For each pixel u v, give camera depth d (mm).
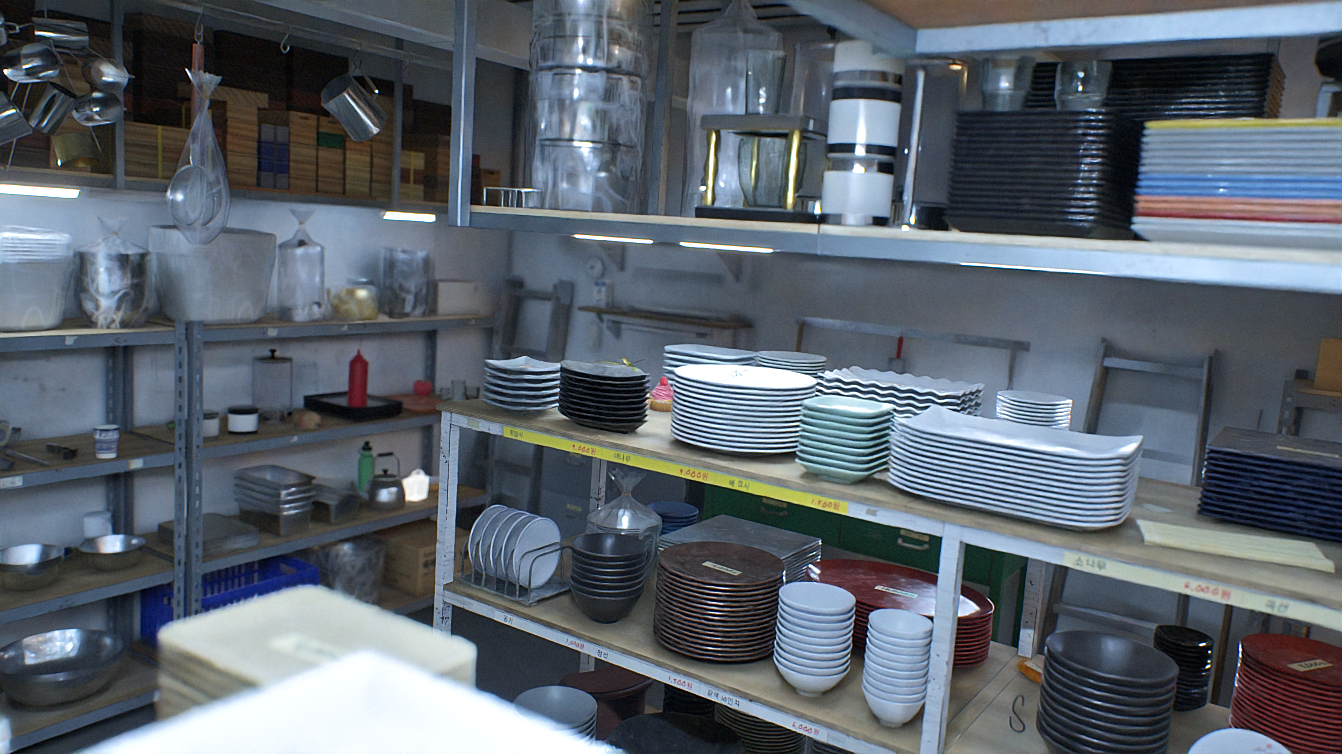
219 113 3536
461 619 4767
